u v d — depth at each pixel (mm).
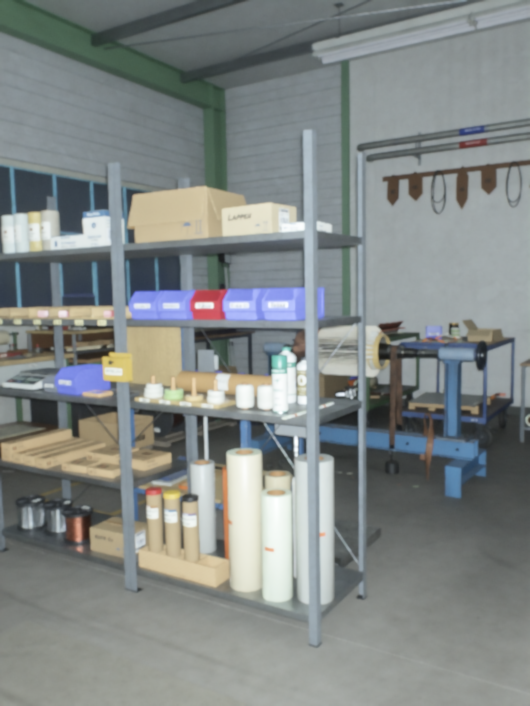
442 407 6025
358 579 2931
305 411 2643
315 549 2547
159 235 2895
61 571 3352
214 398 2820
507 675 2375
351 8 6118
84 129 7026
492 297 7296
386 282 7938
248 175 8827
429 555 3465
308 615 2602
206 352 3371
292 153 8462
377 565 3351
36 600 3035
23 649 2613
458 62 7240
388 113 7718
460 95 7264
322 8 6423
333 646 2592
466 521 3964
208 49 7438
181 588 3131
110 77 7317
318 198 8309
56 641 2669
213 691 2312
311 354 2471
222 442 6212
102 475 3216
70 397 3214
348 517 4074
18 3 6158
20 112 6333
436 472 5046
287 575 2724
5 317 3429
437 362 7030
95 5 6261
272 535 2694
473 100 7196
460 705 2208
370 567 3328
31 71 6422
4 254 3373
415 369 7852
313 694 2284
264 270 8853
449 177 7416
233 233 2682
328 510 2666
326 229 2546
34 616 2883
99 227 3072
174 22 6398
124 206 7677
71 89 6854
